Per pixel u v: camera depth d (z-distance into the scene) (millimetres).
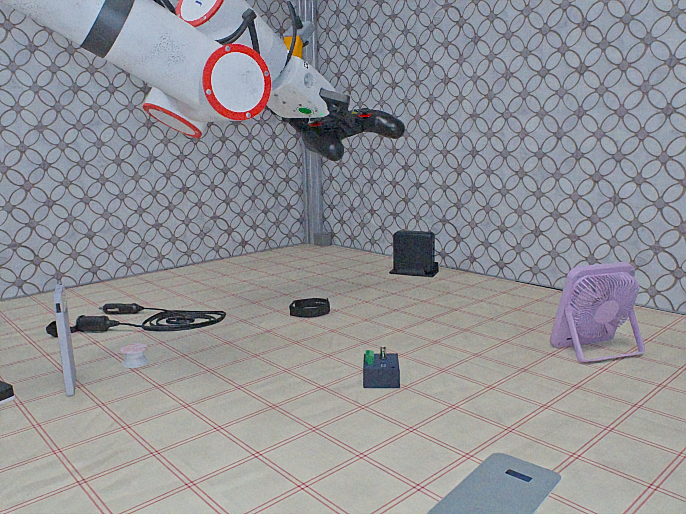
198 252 1535
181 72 603
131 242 1408
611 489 552
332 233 1722
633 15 1023
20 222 1237
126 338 992
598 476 573
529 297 1167
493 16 1228
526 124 1214
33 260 1264
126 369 863
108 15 549
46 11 533
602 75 1082
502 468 589
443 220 1413
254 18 733
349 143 1616
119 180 1368
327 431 675
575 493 548
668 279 1051
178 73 603
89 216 1336
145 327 1011
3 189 1208
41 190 1256
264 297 1214
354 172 1620
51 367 875
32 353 932
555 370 823
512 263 1290
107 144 1338
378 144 1533
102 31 555
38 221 1261
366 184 1591
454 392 764
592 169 1126
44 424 703
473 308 1108
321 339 967
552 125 1174
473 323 1025
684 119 990
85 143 1307
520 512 521
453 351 902
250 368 857
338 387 788
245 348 936
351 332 996
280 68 806
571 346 908
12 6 534
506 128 1249
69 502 552
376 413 714
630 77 1044
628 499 536
